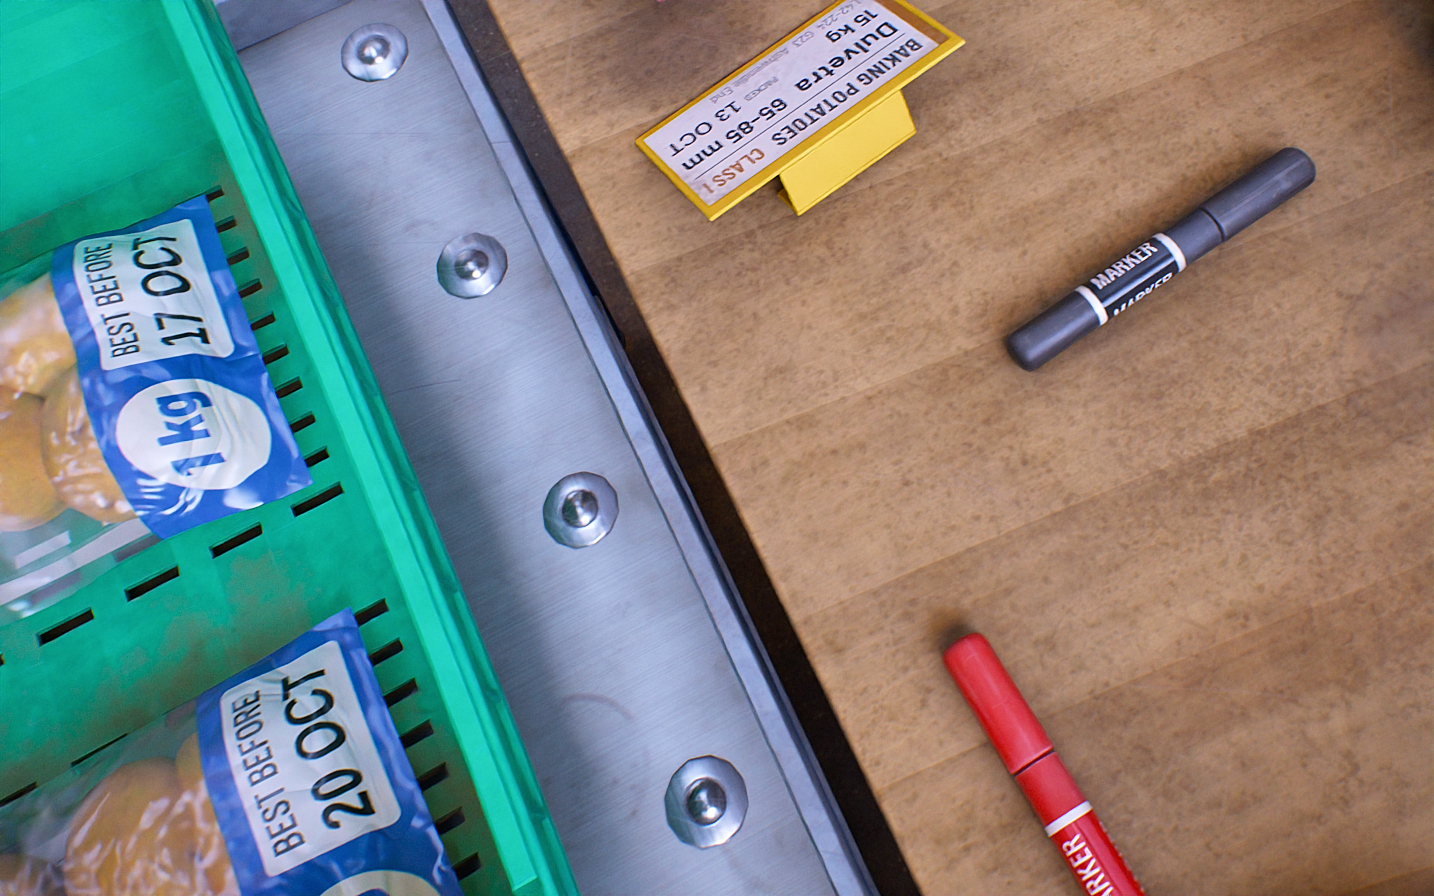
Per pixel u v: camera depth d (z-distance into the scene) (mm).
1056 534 574
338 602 767
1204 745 542
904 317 612
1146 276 593
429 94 892
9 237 863
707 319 620
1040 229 621
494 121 829
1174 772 540
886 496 585
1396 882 523
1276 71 638
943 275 618
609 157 653
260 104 899
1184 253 596
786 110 630
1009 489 582
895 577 573
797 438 597
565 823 732
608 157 653
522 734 749
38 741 756
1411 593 556
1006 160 635
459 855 717
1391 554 561
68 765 751
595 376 815
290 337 824
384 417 636
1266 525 569
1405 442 576
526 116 1588
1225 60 642
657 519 782
